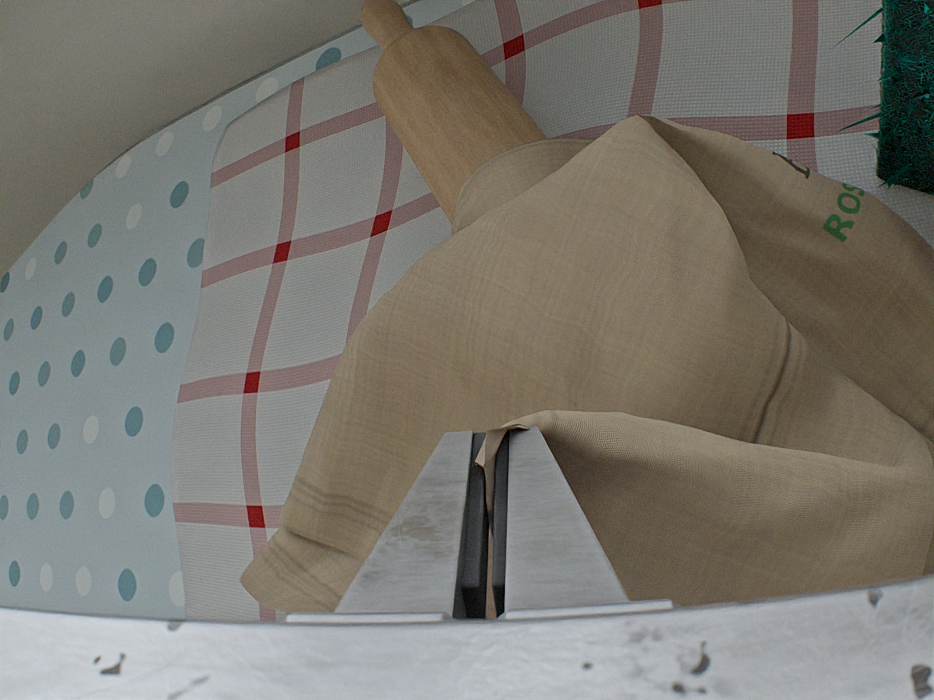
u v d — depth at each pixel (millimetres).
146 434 322
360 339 214
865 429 147
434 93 221
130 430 330
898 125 154
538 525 81
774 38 210
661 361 153
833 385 153
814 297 160
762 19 213
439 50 229
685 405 152
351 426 228
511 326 179
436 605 71
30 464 375
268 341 292
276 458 276
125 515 318
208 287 319
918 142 156
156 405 323
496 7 272
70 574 333
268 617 260
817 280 159
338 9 392
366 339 212
